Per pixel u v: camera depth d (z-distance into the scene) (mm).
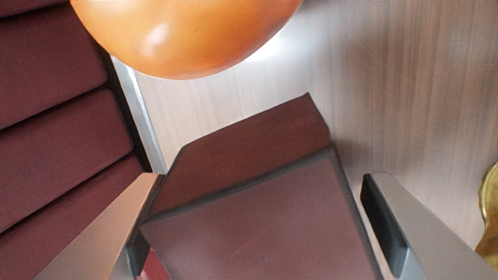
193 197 84
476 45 117
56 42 612
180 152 122
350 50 140
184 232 84
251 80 173
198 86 194
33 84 595
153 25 90
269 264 86
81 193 704
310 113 101
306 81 157
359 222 81
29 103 596
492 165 129
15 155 593
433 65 127
